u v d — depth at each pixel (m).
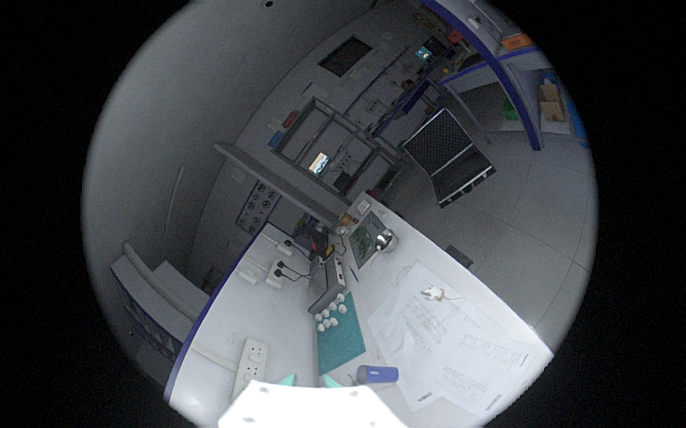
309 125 2.602
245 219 2.884
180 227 2.105
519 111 0.565
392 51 2.274
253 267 0.753
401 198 2.251
